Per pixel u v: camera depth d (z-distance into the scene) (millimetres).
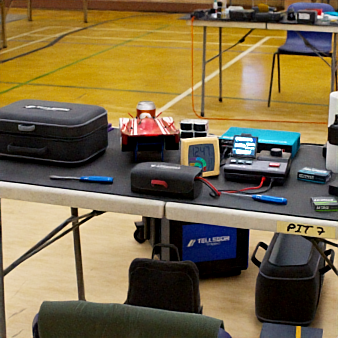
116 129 2801
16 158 2450
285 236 3309
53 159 2390
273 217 2012
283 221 2003
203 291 3227
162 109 6189
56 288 3254
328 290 3225
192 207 2079
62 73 7605
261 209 2045
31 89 6926
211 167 2284
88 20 11373
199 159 2272
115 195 2163
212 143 2272
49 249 3633
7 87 7017
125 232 3826
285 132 2547
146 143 2374
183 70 7712
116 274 3382
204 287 3262
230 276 3359
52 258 3538
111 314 1424
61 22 11196
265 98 6551
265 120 5837
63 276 3363
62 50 8886
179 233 3203
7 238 3755
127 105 6326
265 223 2021
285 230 2008
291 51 6094
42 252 3601
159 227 3342
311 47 5781
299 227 1993
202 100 5934
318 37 6393
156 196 2142
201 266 3275
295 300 2869
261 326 2948
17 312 3055
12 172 2344
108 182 2242
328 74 7532
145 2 12285
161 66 7916
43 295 3194
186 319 1402
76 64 8051
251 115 6005
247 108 6218
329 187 2147
